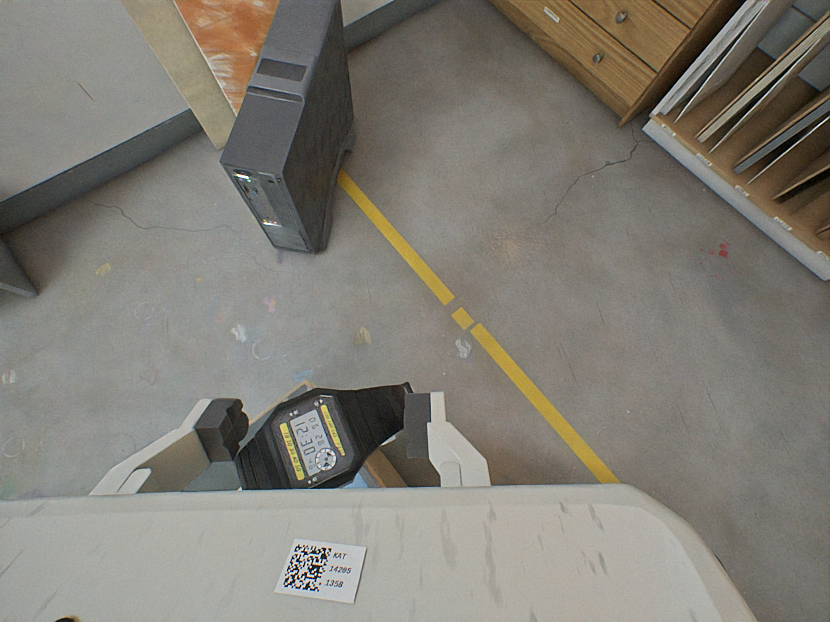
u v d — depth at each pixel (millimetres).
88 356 1220
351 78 1610
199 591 80
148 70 1231
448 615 74
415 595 77
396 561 83
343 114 1350
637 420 1240
